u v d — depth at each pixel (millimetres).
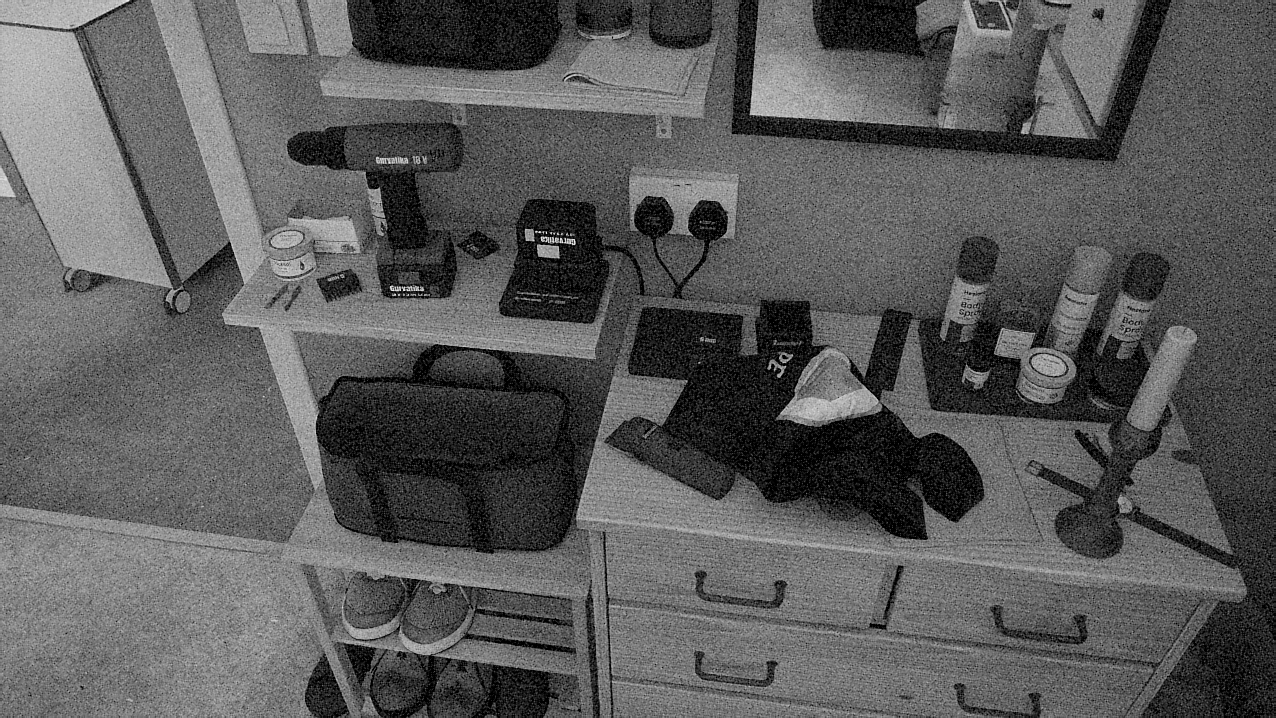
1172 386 889
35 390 2525
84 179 2543
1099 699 1184
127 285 2892
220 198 1410
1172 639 1085
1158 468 1128
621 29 1080
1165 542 1043
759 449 1039
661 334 1323
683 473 1095
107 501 2223
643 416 1203
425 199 1373
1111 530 1024
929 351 1266
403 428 1579
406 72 1028
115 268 2748
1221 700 1555
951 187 1234
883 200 1262
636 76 997
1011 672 1173
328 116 1307
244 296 1253
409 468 1290
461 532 1407
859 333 1329
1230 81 1088
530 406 1505
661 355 1288
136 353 2642
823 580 1109
